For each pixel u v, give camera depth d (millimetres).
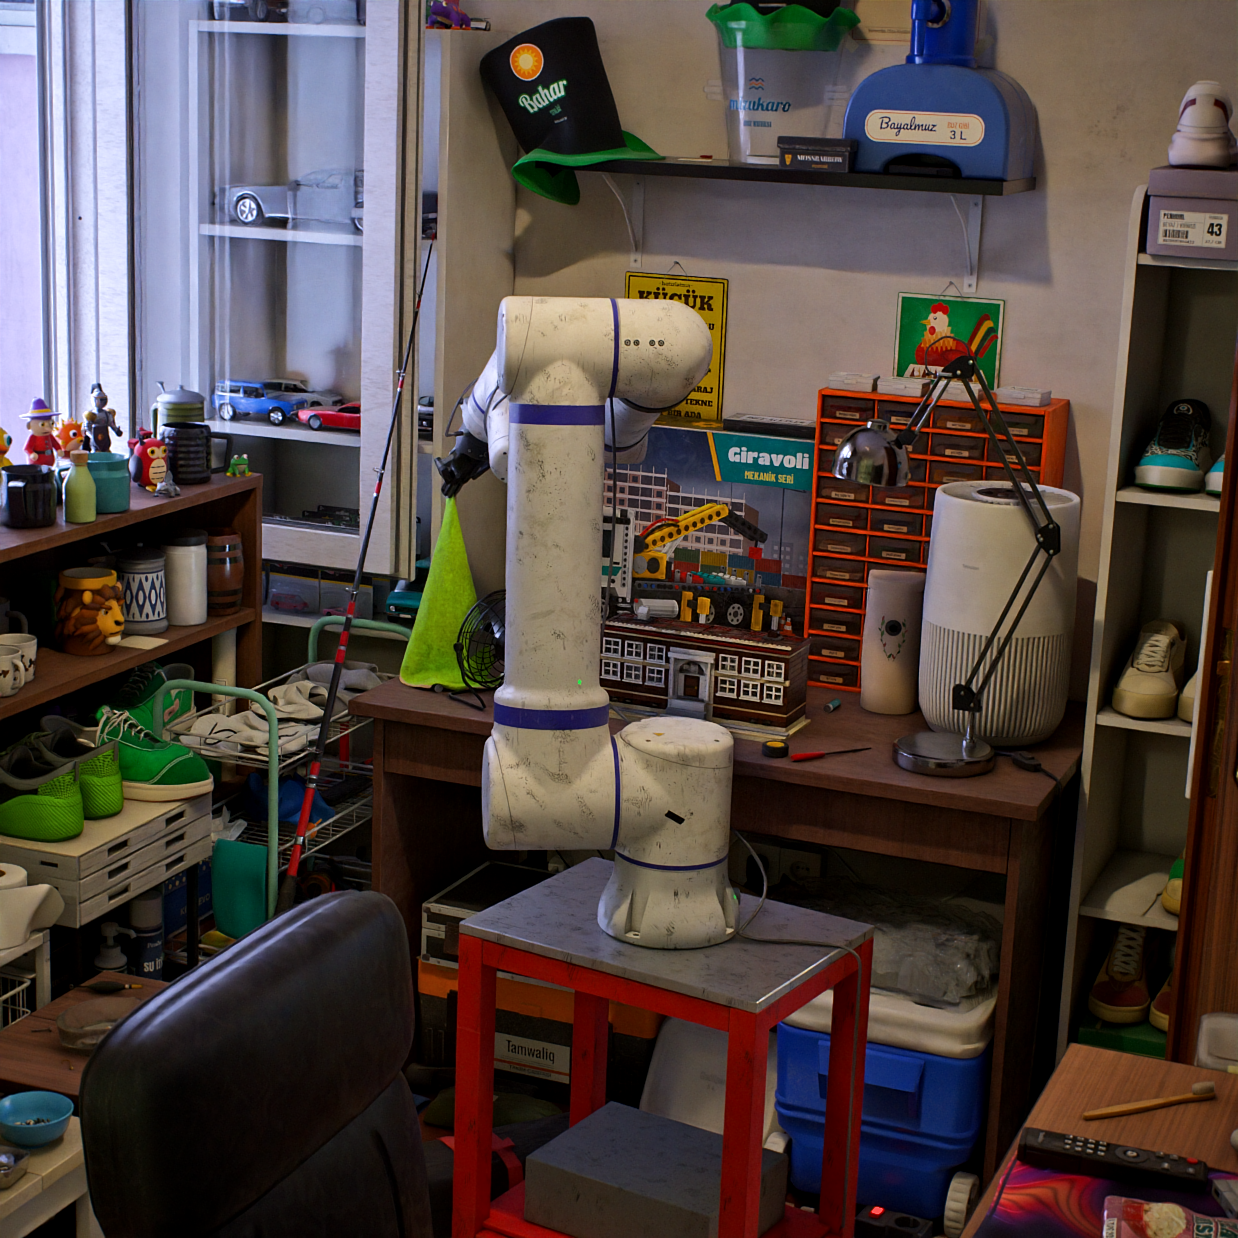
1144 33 3896
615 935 3282
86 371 4413
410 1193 2189
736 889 3354
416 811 4180
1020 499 3618
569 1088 4159
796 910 3418
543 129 4132
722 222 4241
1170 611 4060
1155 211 3590
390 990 2136
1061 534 3759
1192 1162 2417
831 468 3716
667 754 3208
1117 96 3933
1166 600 4059
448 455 4248
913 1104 3699
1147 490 3736
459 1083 3378
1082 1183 2405
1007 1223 2316
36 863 3543
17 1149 3009
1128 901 3911
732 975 3170
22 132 5663
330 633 4714
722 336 4281
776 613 4214
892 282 4144
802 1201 3857
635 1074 4097
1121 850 4163
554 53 4042
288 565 4447
